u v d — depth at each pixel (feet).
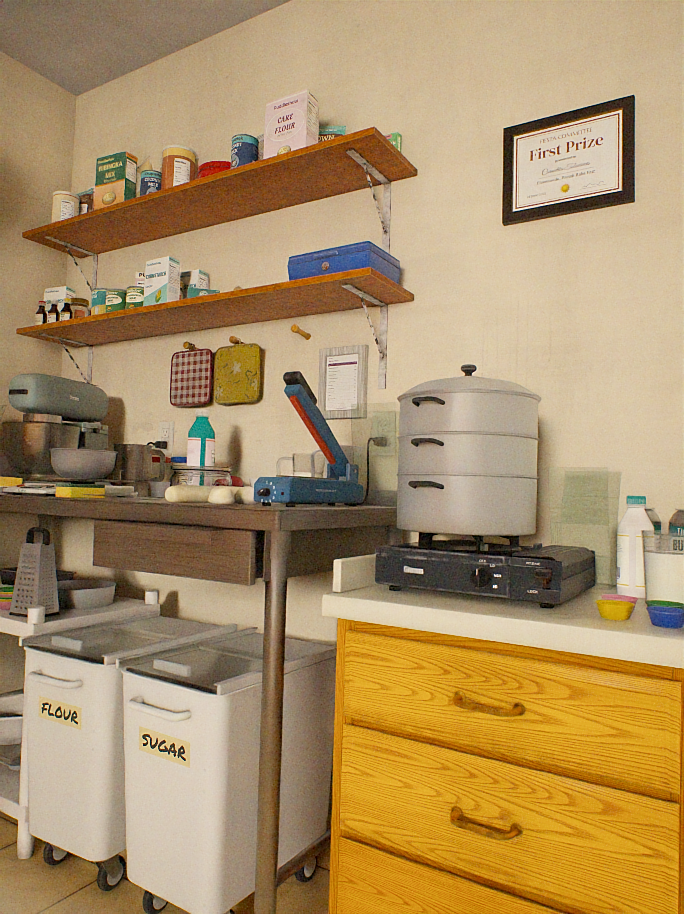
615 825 3.037
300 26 6.566
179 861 4.274
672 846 2.922
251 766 4.396
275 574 3.999
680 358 4.621
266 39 6.791
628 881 2.995
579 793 3.130
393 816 3.620
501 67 5.434
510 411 3.944
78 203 7.408
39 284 7.987
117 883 4.977
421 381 5.656
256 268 6.684
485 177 5.455
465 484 3.892
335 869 3.865
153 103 7.640
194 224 7.005
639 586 4.045
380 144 5.275
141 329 7.072
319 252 5.456
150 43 7.355
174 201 6.450
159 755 4.386
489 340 5.359
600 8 5.039
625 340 4.818
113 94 8.030
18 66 7.733
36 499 4.991
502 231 5.353
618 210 4.892
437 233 5.655
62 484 5.006
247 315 6.372
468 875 3.450
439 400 3.928
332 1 6.377
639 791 3.053
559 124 5.097
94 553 4.629
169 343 7.274
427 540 4.551
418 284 5.722
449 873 3.476
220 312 6.291
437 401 3.926
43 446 6.158
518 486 3.959
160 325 6.871
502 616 3.313
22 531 7.807
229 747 4.206
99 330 7.173
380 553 4.075
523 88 5.326
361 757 3.744
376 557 4.083
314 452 5.473
